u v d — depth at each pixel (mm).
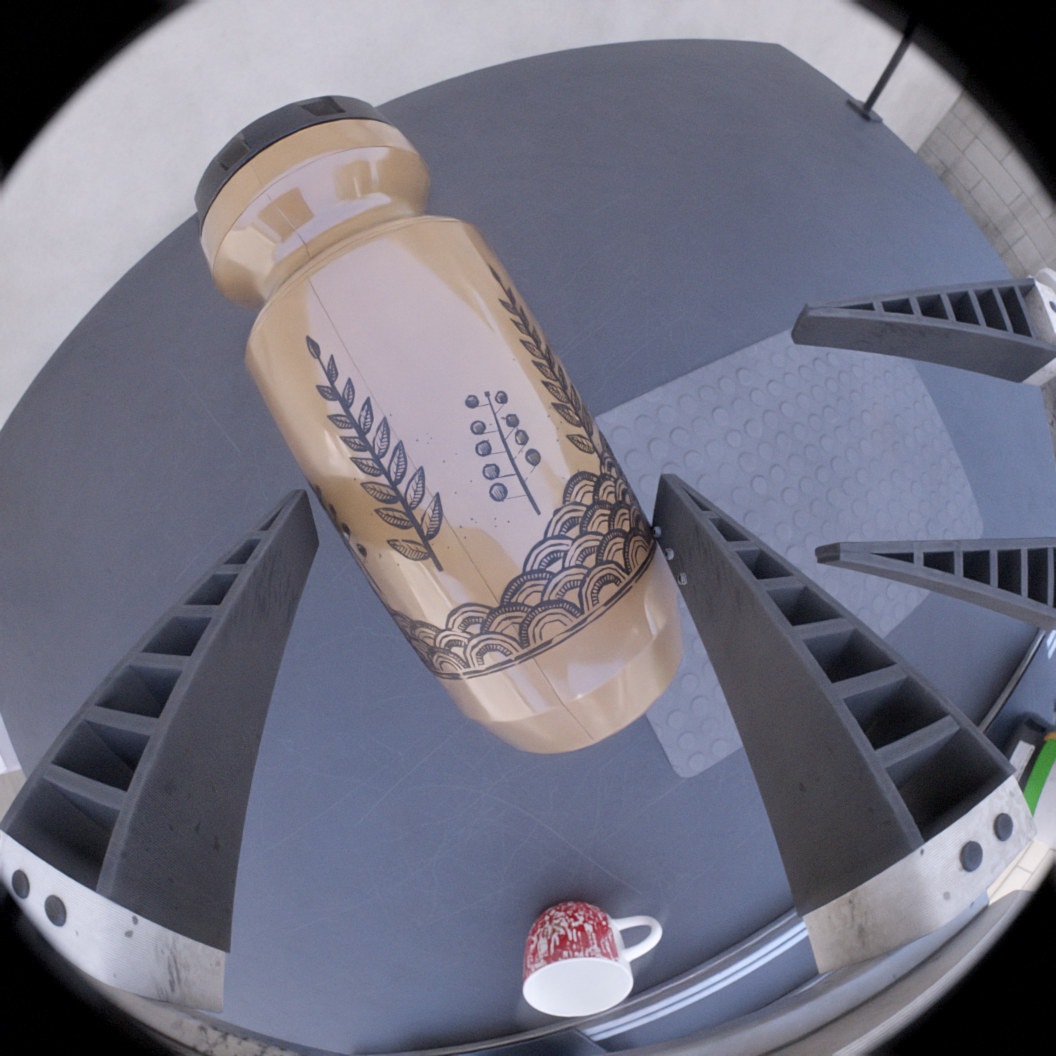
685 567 103
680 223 400
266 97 400
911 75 660
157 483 384
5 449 403
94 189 324
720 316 388
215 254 88
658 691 113
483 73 440
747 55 453
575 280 394
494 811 347
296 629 366
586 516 101
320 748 355
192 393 393
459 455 91
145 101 262
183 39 206
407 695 359
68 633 370
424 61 480
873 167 418
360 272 83
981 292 76
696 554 97
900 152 427
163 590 372
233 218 81
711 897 330
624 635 104
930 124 1068
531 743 114
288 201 82
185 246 419
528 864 340
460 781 350
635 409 376
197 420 389
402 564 99
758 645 72
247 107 396
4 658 367
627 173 410
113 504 384
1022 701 299
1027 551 75
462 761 352
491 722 112
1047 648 303
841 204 406
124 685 54
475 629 100
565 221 402
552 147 416
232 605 70
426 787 350
